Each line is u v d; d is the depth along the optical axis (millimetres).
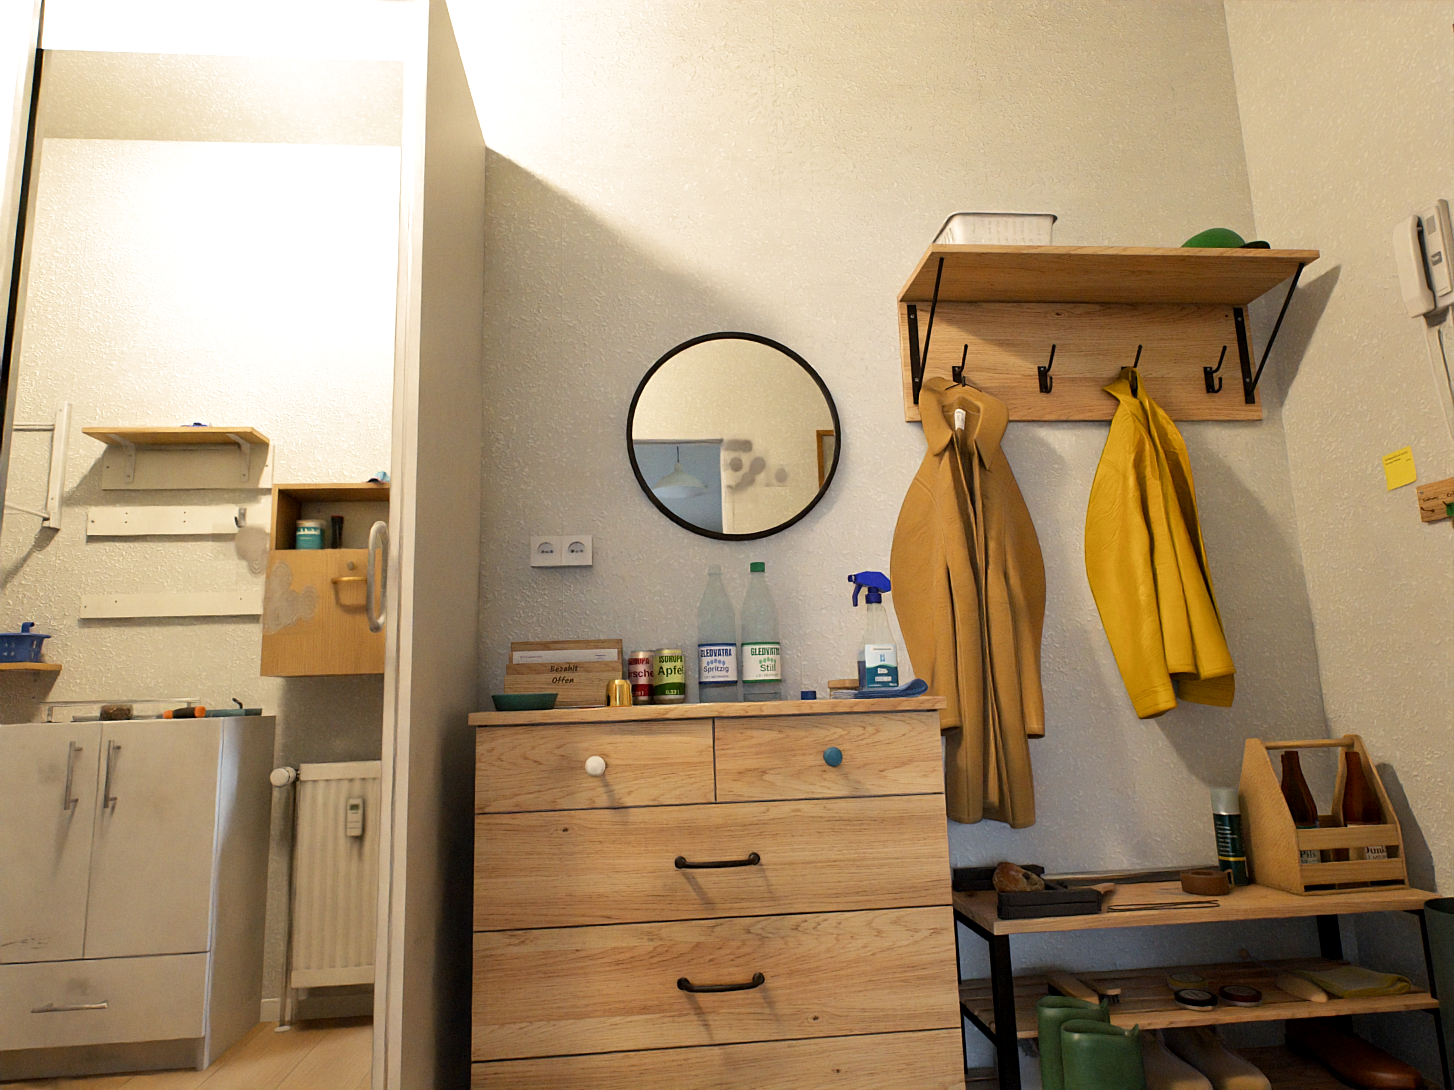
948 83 2364
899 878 1611
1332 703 2138
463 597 1841
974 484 2089
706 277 2208
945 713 1944
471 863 1883
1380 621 1997
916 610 2104
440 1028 1572
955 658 1989
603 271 2185
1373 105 1994
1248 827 1947
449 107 1776
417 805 1434
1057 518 2186
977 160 2333
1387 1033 1995
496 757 1582
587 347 2149
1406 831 1937
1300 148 2213
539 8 2290
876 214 2280
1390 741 1975
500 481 2074
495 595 2029
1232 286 2203
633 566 2070
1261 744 1908
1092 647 2139
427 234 1568
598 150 2239
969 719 1947
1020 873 1770
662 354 2163
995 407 2116
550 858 1562
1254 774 1928
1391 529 1964
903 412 2196
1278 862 1861
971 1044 1960
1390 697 1973
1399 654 1948
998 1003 1668
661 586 2068
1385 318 1971
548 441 2101
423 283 1532
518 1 2288
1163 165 2383
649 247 2207
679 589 2070
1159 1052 1810
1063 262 2048
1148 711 2004
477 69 2245
